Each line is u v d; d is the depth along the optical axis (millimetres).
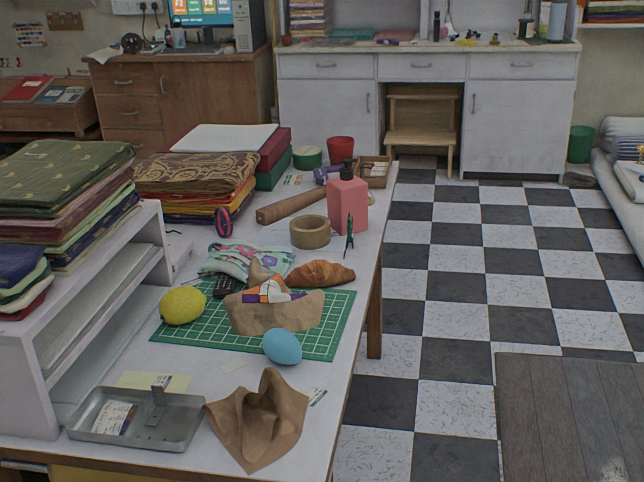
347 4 3799
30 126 4011
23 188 1029
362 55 3467
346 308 1266
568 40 3352
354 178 1538
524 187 3586
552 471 1771
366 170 1919
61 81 4158
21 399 942
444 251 2955
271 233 1586
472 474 1782
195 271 1431
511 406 2011
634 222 2943
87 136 4016
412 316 2493
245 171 1647
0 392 944
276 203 1663
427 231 3146
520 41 3390
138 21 4096
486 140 3538
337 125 3661
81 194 1059
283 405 971
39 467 1013
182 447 936
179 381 1090
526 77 3359
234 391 1034
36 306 943
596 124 3859
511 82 3368
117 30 4150
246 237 1572
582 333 2344
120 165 1163
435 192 3575
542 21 3376
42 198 989
